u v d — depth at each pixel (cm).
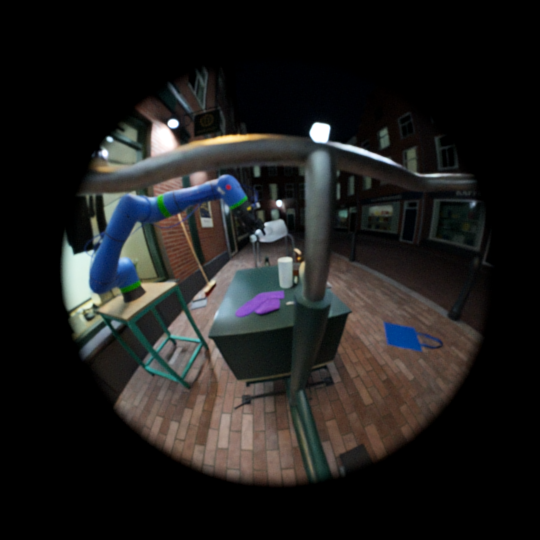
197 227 209.4
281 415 49.9
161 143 92.8
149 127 68.2
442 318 83.9
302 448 23.0
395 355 70.8
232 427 42.3
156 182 6.3
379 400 46.3
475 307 70.1
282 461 26.5
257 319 43.3
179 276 154.0
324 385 64.7
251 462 25.6
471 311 69.4
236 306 51.4
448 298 107.2
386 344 82.7
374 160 7.4
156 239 122.1
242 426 43.4
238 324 41.1
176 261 149.9
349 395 55.1
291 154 6.9
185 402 50.8
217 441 33.6
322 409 50.6
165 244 129.2
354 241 277.5
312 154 6.3
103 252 26.4
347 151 7.0
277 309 46.8
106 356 39.5
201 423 41.1
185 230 172.6
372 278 201.4
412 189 9.7
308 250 9.5
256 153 6.6
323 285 10.6
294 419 34.7
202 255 219.7
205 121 125.4
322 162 6.3
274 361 47.2
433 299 116.0
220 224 329.8
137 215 32.4
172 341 92.7
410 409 33.1
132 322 37.1
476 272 51.6
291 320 41.8
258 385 68.2
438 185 7.7
